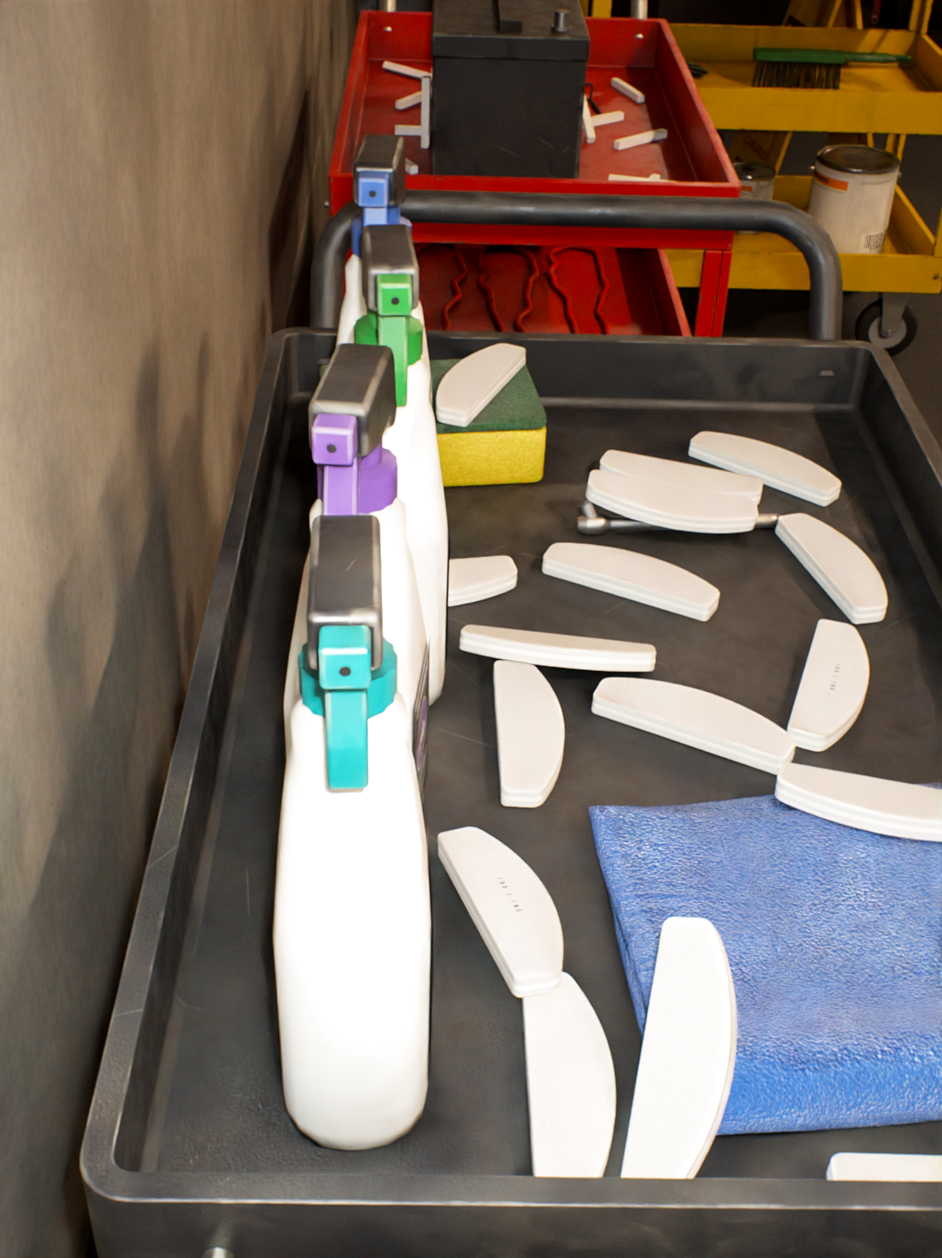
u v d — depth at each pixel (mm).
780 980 672
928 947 690
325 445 574
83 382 870
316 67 2440
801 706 837
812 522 997
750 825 752
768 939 693
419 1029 581
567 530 1003
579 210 1128
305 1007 559
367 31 2233
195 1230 542
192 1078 637
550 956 667
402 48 2278
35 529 771
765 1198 538
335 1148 607
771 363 1134
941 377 3064
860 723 845
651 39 2273
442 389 1029
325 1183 538
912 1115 618
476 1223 541
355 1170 603
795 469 1055
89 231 877
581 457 1085
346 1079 579
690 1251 552
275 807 775
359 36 2137
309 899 543
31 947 779
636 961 685
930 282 2981
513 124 1733
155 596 1109
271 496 1023
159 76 1086
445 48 1682
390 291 685
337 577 486
